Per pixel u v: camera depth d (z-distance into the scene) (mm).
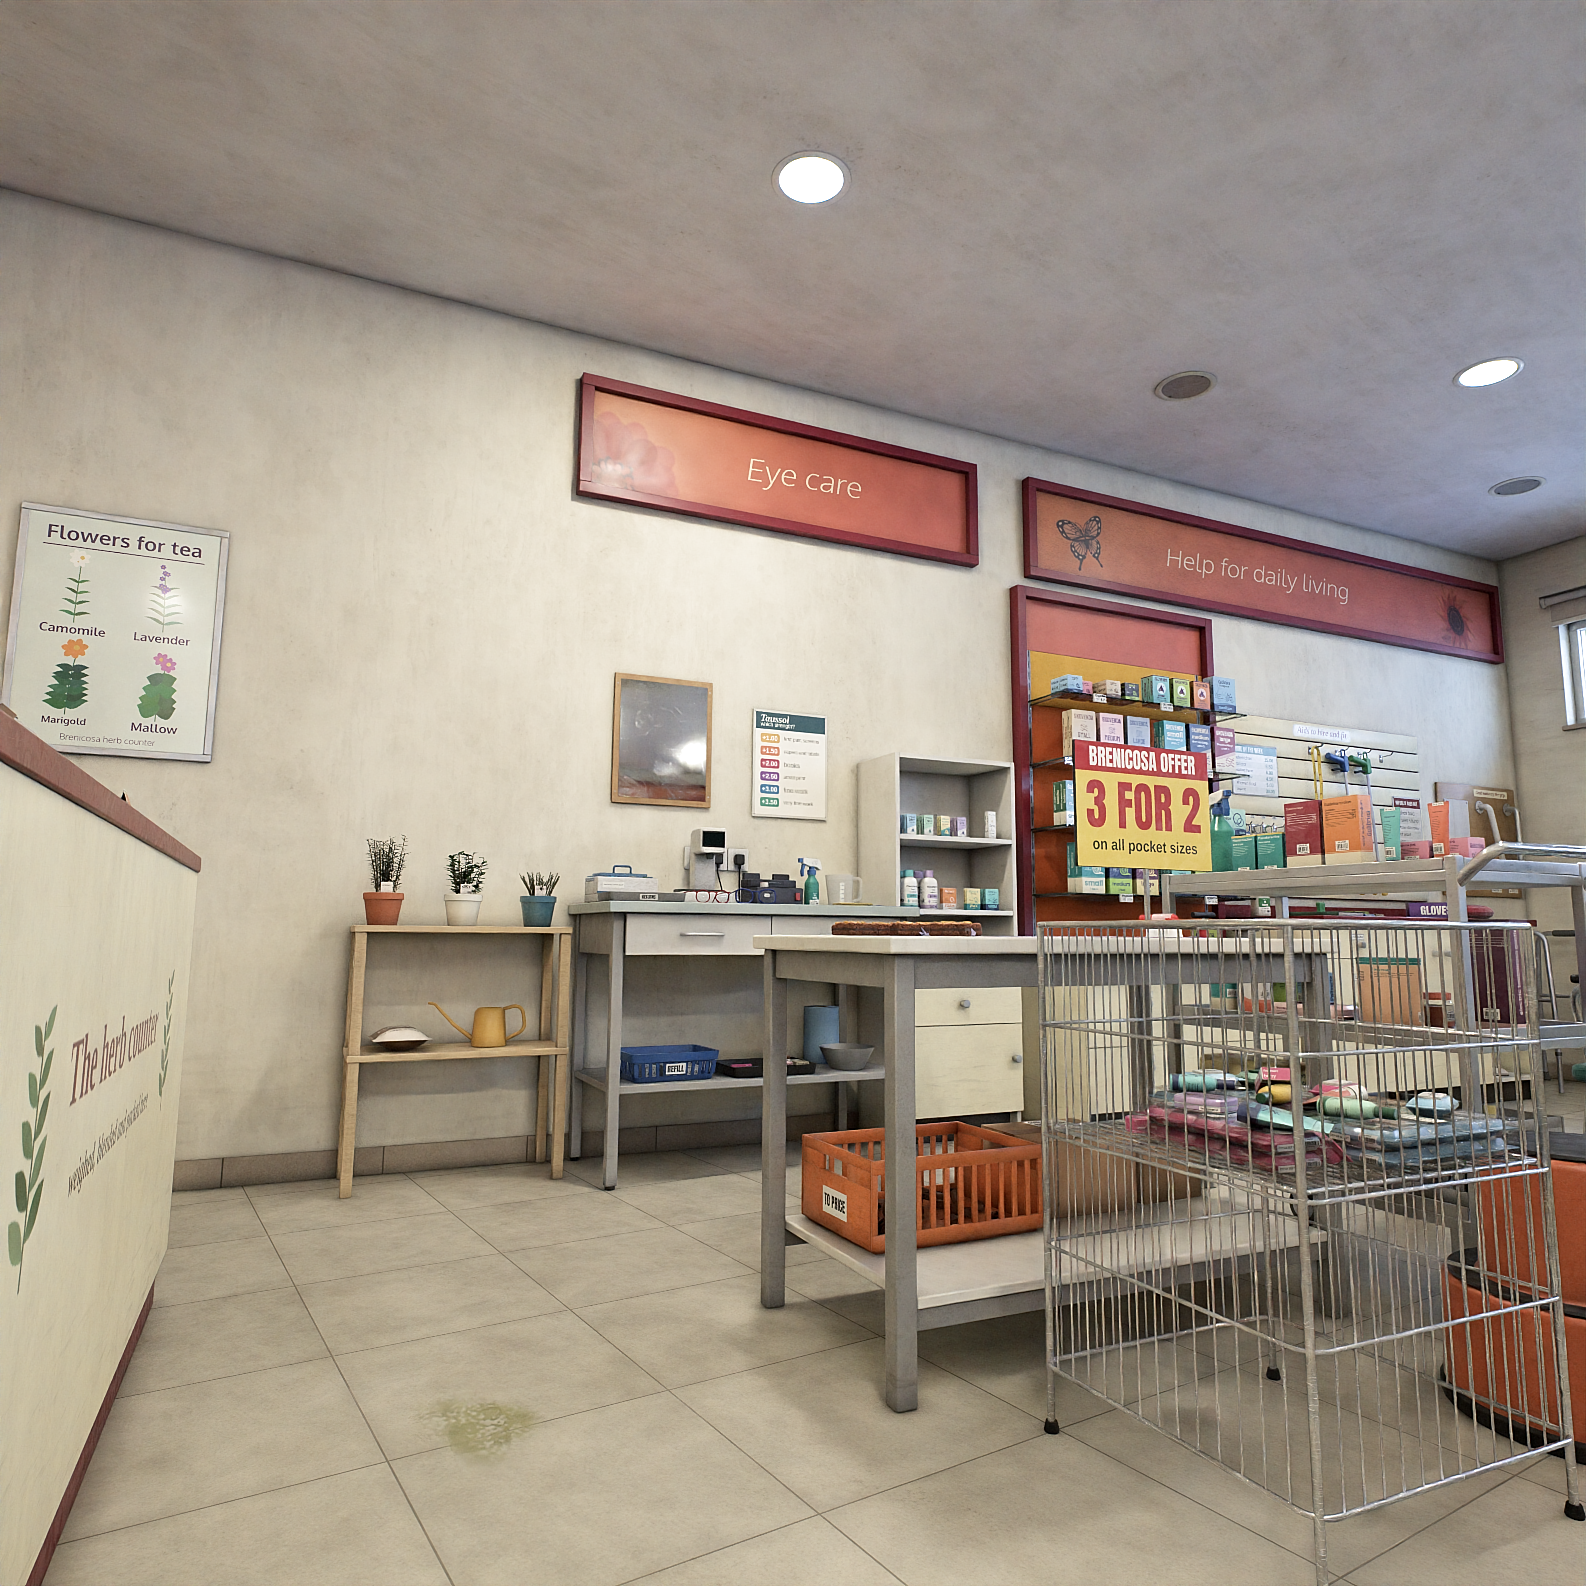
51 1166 1050
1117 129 2931
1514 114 2867
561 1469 1499
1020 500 4756
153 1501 1407
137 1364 1851
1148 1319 2105
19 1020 889
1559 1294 1427
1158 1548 1316
